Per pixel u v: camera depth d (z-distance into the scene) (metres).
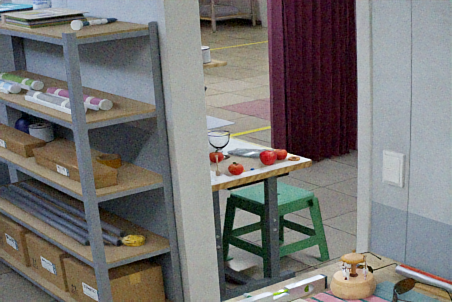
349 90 5.810
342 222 4.680
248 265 4.165
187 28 3.055
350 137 5.948
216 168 3.623
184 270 3.419
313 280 2.244
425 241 2.342
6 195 3.956
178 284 3.465
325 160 5.817
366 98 2.342
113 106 3.209
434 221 2.294
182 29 3.044
